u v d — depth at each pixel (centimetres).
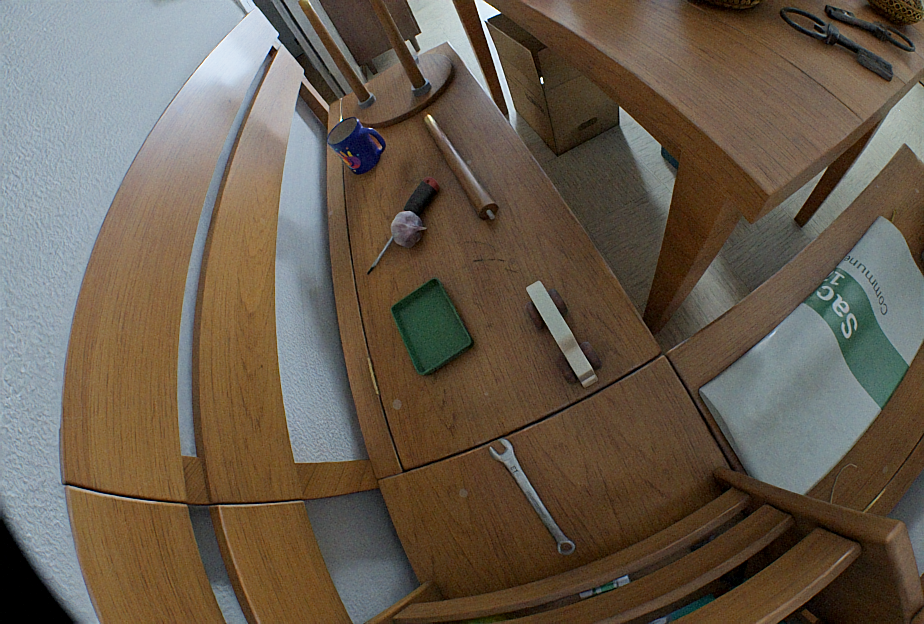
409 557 29.5
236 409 22.5
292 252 53.5
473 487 34.1
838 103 16.7
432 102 75.3
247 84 46.7
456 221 55.4
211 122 34.4
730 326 37.4
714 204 28.1
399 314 48.3
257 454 21.6
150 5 23.6
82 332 9.2
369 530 32.4
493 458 35.8
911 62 17.1
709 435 31.5
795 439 26.4
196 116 31.2
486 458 35.9
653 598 12.1
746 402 29.9
